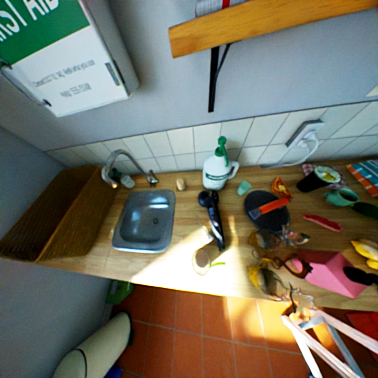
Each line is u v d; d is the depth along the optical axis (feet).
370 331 2.328
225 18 0.317
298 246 1.277
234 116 1.319
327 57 0.859
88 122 1.468
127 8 0.716
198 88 1.095
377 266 1.013
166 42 0.843
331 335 2.236
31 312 1.776
